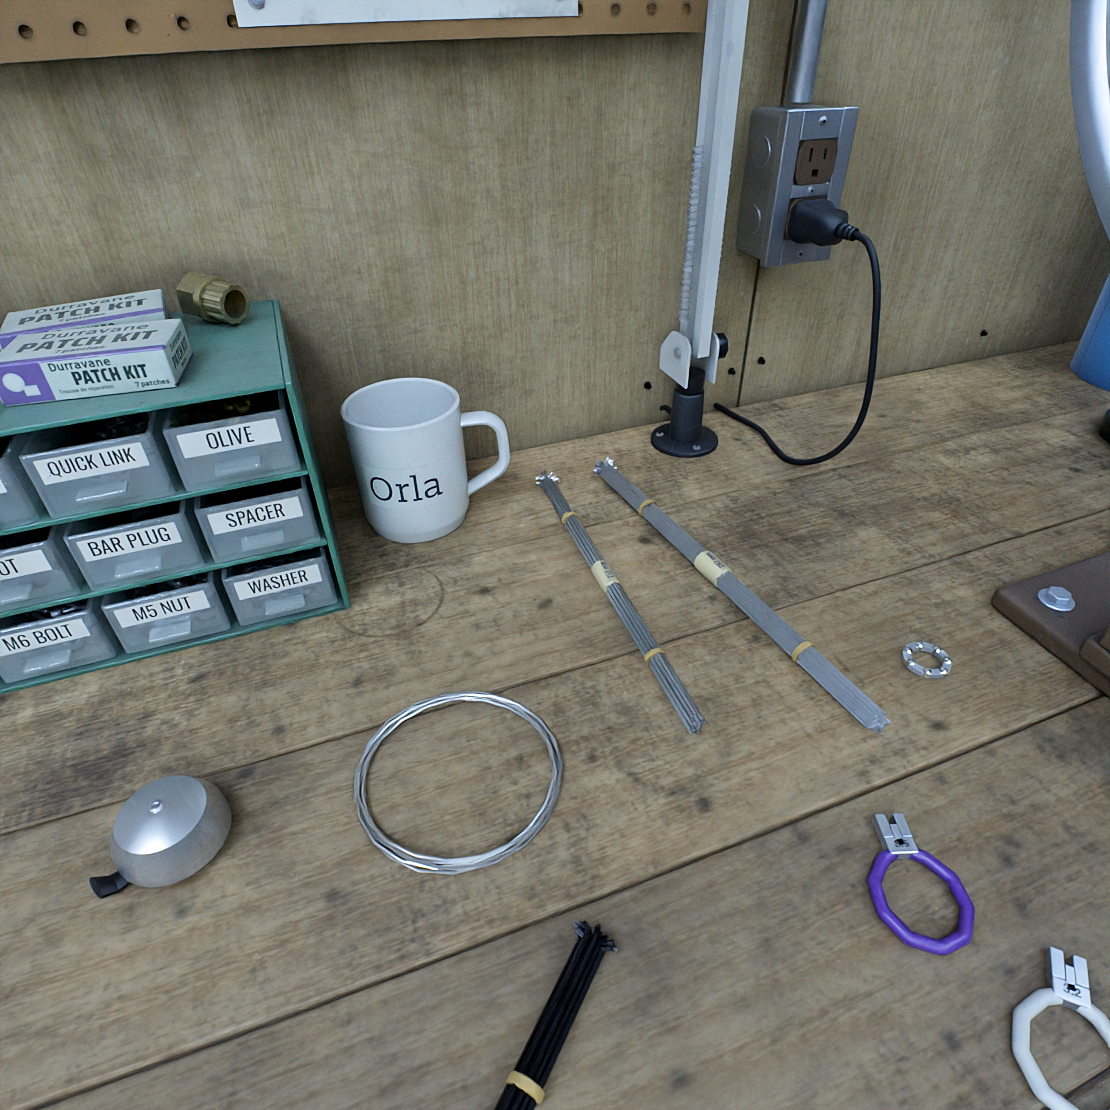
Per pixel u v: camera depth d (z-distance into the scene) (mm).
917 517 527
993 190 644
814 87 531
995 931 289
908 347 720
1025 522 519
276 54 407
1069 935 287
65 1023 268
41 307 437
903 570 481
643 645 413
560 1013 258
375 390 509
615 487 560
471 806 342
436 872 314
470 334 548
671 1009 270
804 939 289
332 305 499
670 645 426
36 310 399
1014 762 354
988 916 294
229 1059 258
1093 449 603
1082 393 691
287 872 317
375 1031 266
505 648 427
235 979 281
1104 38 447
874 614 444
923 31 534
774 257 545
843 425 646
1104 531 508
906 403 679
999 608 439
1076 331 799
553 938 292
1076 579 442
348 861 321
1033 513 528
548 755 365
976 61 564
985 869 310
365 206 470
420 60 433
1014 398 684
